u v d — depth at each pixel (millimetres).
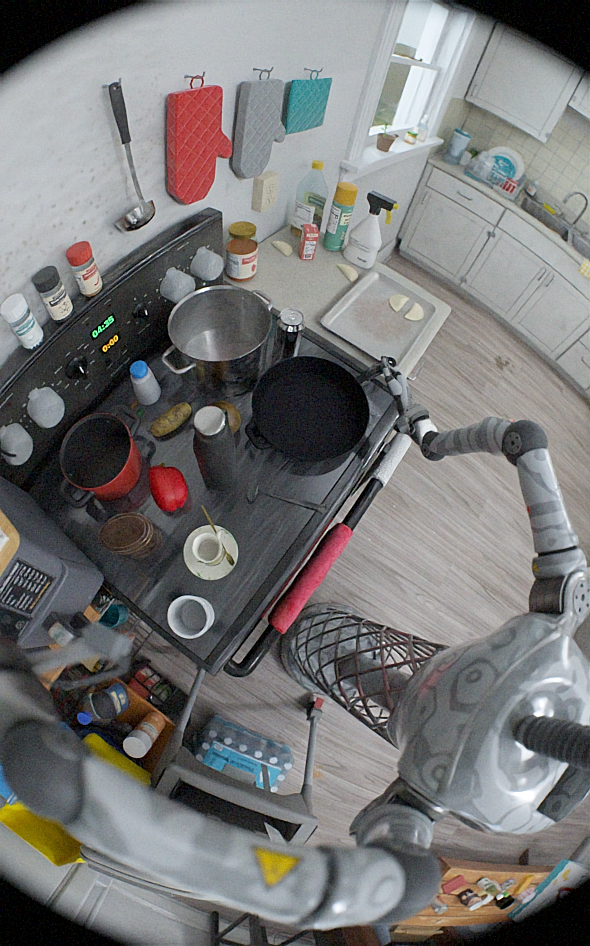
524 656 322
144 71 295
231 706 1387
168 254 662
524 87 887
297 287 975
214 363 698
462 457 1923
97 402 784
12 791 83
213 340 873
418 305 1009
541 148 1354
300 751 1348
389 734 510
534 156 1447
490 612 1659
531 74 767
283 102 590
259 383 802
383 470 880
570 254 1501
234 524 741
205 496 752
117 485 670
